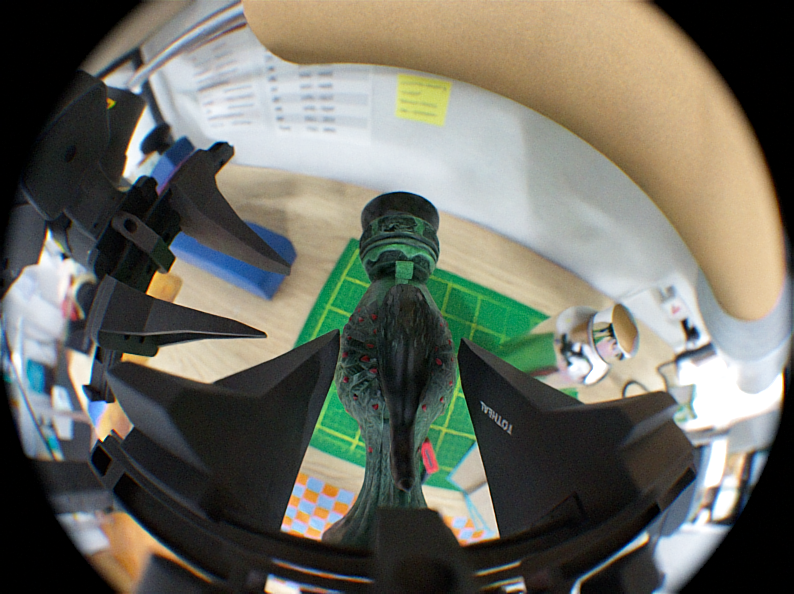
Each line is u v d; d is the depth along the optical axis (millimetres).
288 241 292
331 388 273
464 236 388
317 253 345
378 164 376
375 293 114
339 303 316
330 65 205
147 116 240
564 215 316
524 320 337
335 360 93
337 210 381
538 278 376
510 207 359
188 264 313
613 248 309
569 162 232
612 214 257
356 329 102
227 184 394
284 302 310
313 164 411
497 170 306
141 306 56
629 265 313
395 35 51
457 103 230
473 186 353
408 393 75
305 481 224
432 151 319
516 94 71
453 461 252
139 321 55
